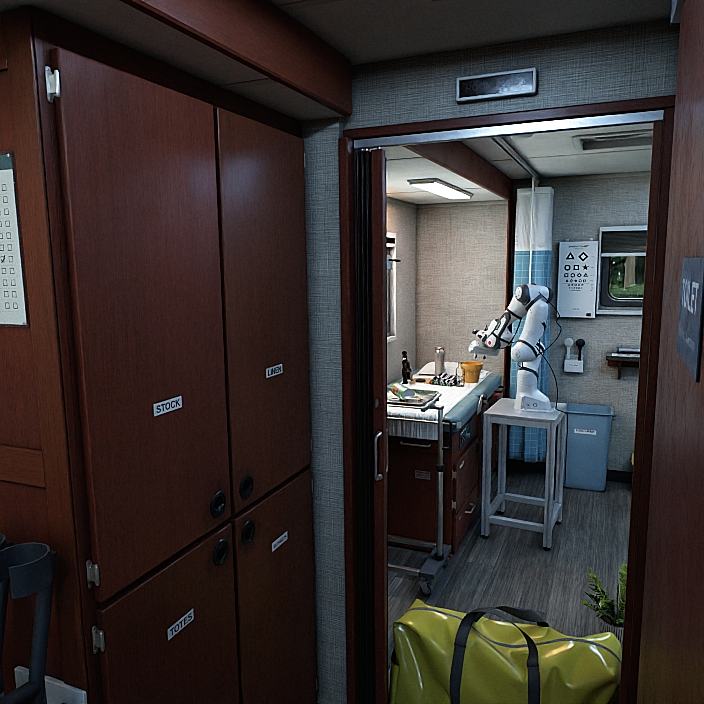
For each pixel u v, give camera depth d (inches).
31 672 43.54
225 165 57.83
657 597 35.74
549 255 165.61
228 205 58.59
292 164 69.54
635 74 59.87
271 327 67.03
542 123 63.59
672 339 34.92
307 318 74.78
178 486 53.78
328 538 79.77
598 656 76.48
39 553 43.98
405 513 134.85
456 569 126.89
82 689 46.50
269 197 65.34
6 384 45.34
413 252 182.49
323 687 83.53
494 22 58.65
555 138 115.77
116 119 45.17
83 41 43.10
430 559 121.38
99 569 45.88
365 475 78.17
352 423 76.04
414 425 128.37
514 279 169.18
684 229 31.59
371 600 80.58
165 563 53.60
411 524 134.65
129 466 48.14
